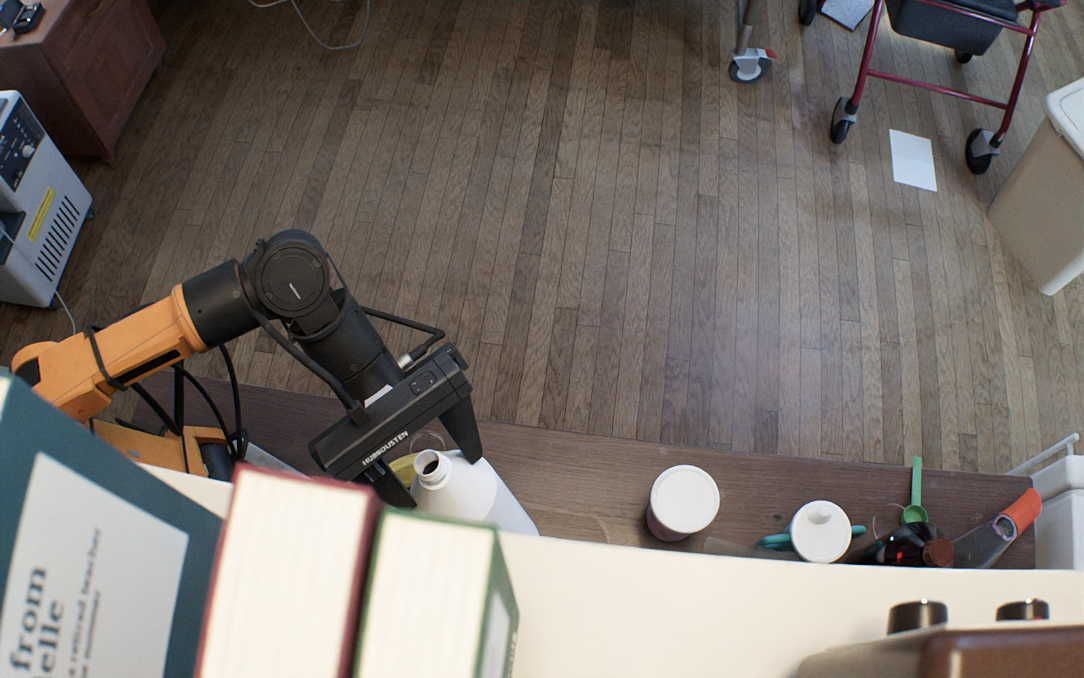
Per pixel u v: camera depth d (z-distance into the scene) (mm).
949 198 2176
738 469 989
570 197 2115
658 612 342
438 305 1968
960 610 341
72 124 1901
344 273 1999
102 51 1877
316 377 1876
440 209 2088
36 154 1690
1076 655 191
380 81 2284
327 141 2182
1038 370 1942
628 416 1860
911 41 2470
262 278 554
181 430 763
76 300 1945
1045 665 191
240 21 2411
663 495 864
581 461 988
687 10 2459
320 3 2443
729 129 2239
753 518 962
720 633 338
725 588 347
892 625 289
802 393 1896
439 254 2030
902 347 1958
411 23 2397
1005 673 190
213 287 552
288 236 575
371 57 2328
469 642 145
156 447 724
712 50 2380
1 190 1584
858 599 344
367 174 2133
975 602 342
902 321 1991
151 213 2070
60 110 1840
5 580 138
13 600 141
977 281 2055
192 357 1886
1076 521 918
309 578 144
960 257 2087
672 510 857
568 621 339
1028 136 2317
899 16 1912
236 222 2060
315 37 2274
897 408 1885
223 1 2462
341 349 592
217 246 2026
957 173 2220
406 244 2040
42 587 153
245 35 2380
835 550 859
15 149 1592
